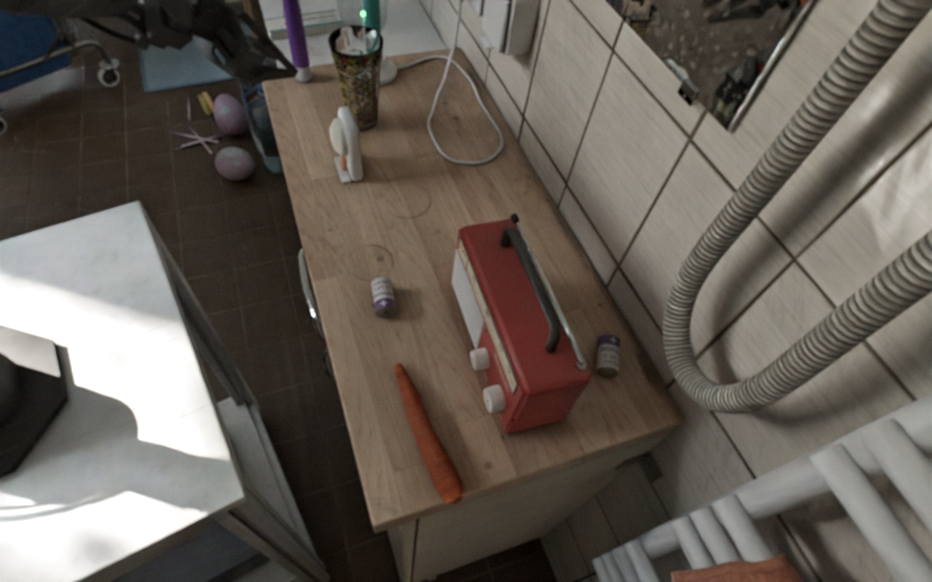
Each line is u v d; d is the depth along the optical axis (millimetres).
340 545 1266
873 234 375
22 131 1967
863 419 415
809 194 414
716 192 503
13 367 598
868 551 438
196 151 1975
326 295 685
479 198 803
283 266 1711
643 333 673
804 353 359
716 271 527
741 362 524
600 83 637
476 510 654
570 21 664
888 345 383
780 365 382
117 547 521
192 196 1850
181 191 1859
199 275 1668
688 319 514
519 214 790
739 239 490
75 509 537
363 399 609
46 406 584
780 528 527
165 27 548
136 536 527
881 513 322
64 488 547
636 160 605
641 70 562
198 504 548
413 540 691
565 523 1107
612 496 867
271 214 1831
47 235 724
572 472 658
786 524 518
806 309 440
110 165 1904
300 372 1508
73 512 535
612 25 589
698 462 628
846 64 310
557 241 766
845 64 311
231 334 1560
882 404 397
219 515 559
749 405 423
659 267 611
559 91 727
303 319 1607
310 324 1599
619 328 689
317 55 1054
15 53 1857
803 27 387
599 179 685
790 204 431
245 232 1778
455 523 682
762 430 519
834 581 479
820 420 453
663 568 765
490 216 784
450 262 730
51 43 1922
